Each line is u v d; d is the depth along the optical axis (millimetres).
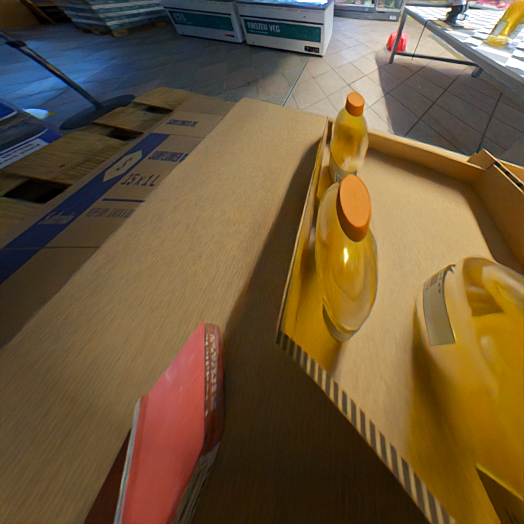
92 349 232
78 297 258
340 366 210
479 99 1477
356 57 2139
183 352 175
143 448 151
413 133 1130
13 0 2906
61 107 1356
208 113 959
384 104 1368
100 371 222
